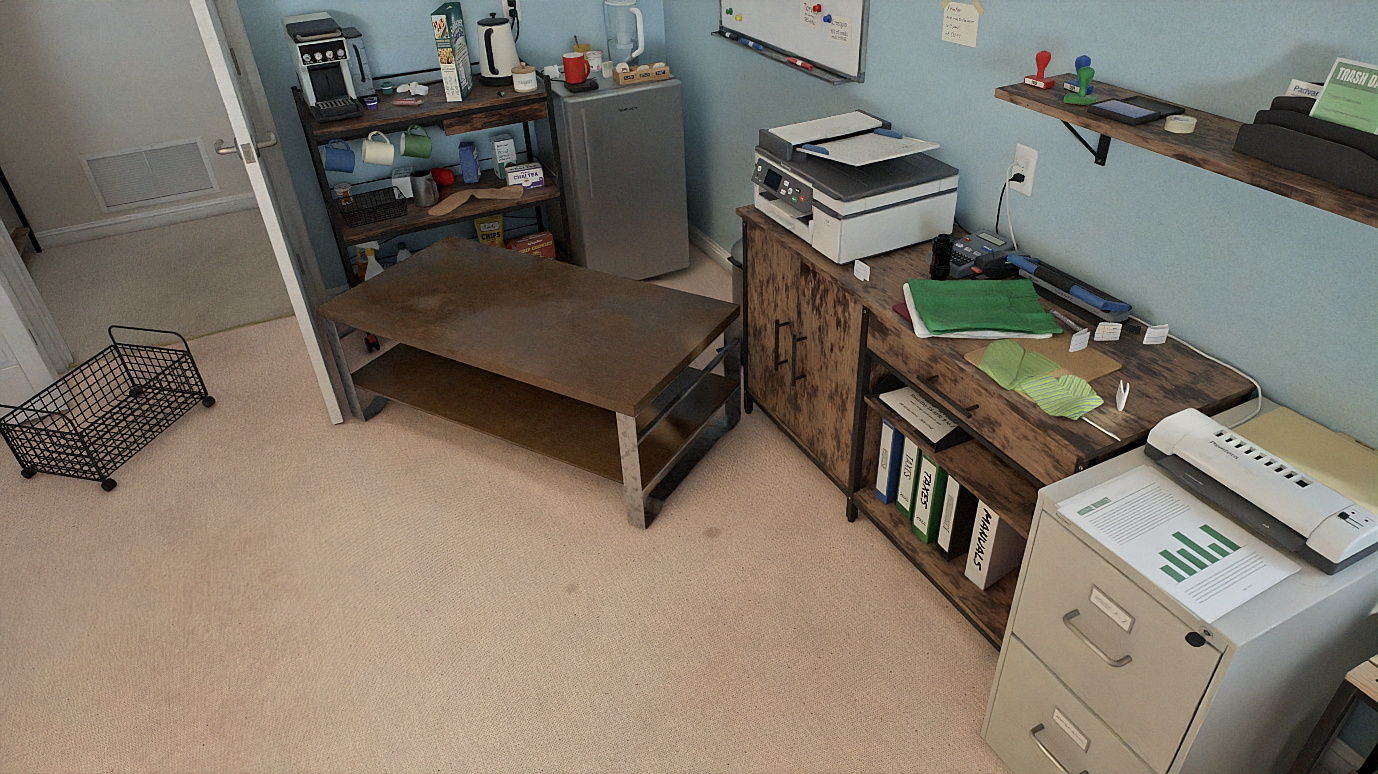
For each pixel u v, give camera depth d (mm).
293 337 3498
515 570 2387
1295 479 1398
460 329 2610
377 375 2937
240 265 4079
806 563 2365
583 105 3213
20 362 2957
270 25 3103
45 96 4046
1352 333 1546
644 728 1966
